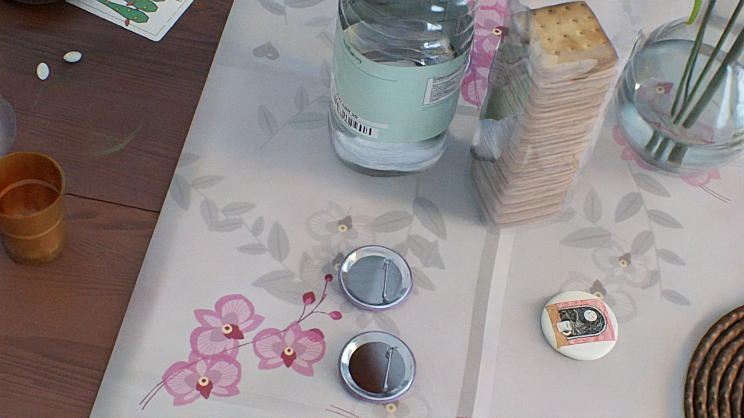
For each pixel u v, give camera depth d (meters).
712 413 0.848
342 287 0.880
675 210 0.959
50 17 1.012
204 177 0.931
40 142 0.936
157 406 0.817
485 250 0.919
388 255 0.901
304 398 0.832
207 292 0.872
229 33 1.019
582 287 0.908
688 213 0.959
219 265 0.886
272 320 0.864
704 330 0.897
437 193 0.945
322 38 1.026
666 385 0.867
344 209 0.927
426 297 0.889
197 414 0.817
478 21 1.058
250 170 0.939
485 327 0.879
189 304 0.864
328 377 0.843
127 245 0.890
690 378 0.864
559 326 0.877
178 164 0.936
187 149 0.945
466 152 0.972
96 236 0.892
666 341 0.888
